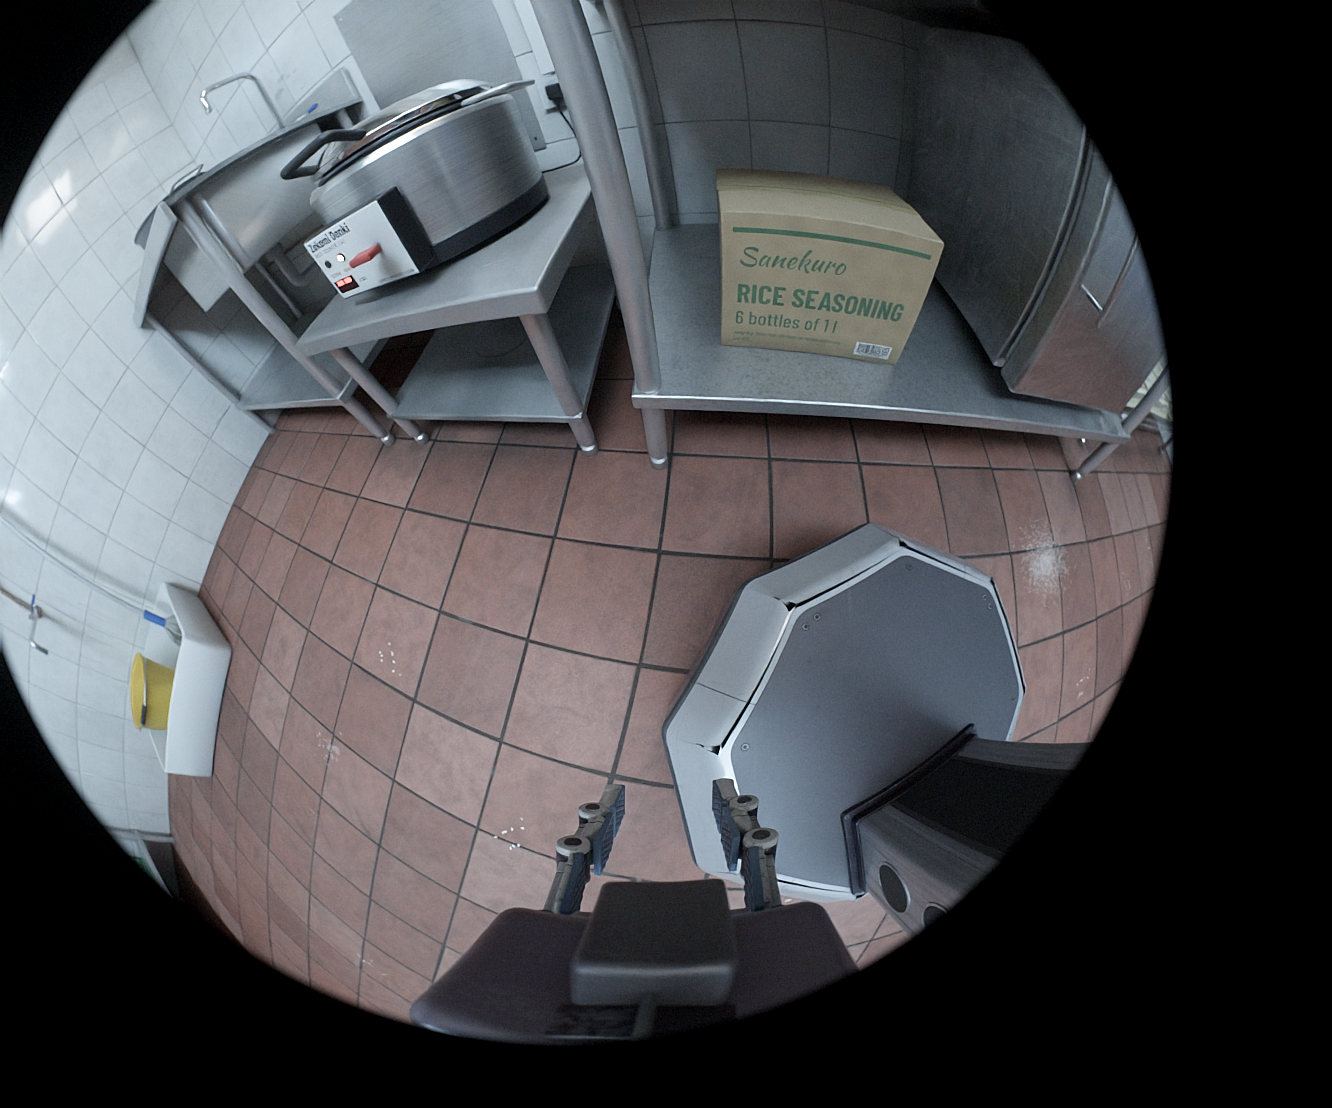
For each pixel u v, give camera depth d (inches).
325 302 53.71
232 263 17.78
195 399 37.10
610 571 24.09
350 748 19.53
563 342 30.02
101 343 19.05
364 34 15.72
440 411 29.62
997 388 11.95
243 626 29.45
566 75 7.23
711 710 10.77
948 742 4.91
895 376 15.41
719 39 14.82
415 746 19.22
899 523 18.64
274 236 20.89
